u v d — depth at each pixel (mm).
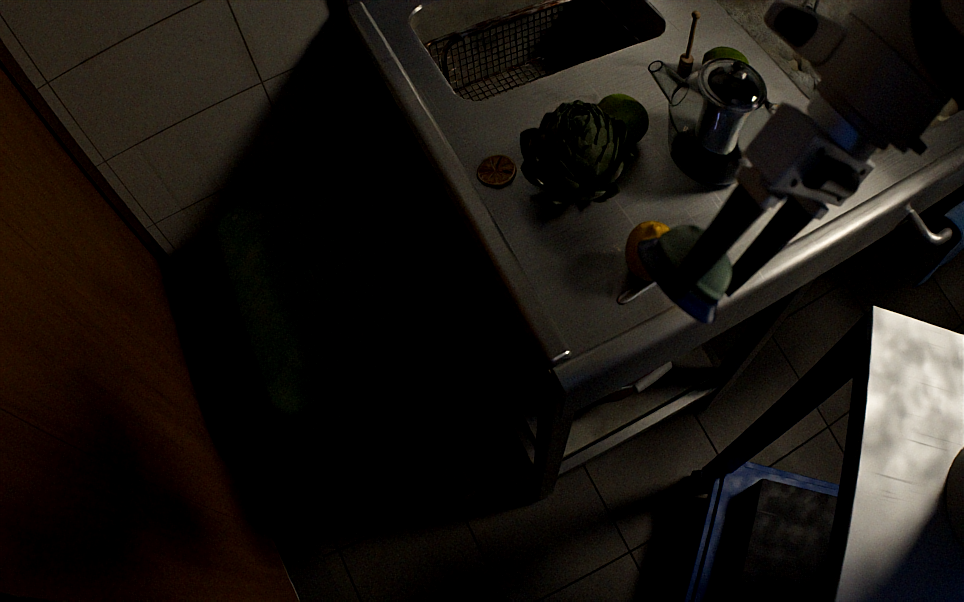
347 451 1260
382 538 1492
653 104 867
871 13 336
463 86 1147
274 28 969
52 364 638
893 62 328
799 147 362
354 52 1088
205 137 1083
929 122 348
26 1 706
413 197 1388
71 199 903
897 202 756
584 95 880
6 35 726
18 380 549
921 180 767
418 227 1096
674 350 755
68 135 923
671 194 803
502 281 750
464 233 1589
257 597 916
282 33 985
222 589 806
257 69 1020
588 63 907
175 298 1298
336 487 1551
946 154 787
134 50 870
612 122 781
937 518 578
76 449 610
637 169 822
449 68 1116
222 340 1554
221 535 914
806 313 1657
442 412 1313
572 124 708
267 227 1104
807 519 1134
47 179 828
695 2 958
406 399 1149
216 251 1341
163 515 750
